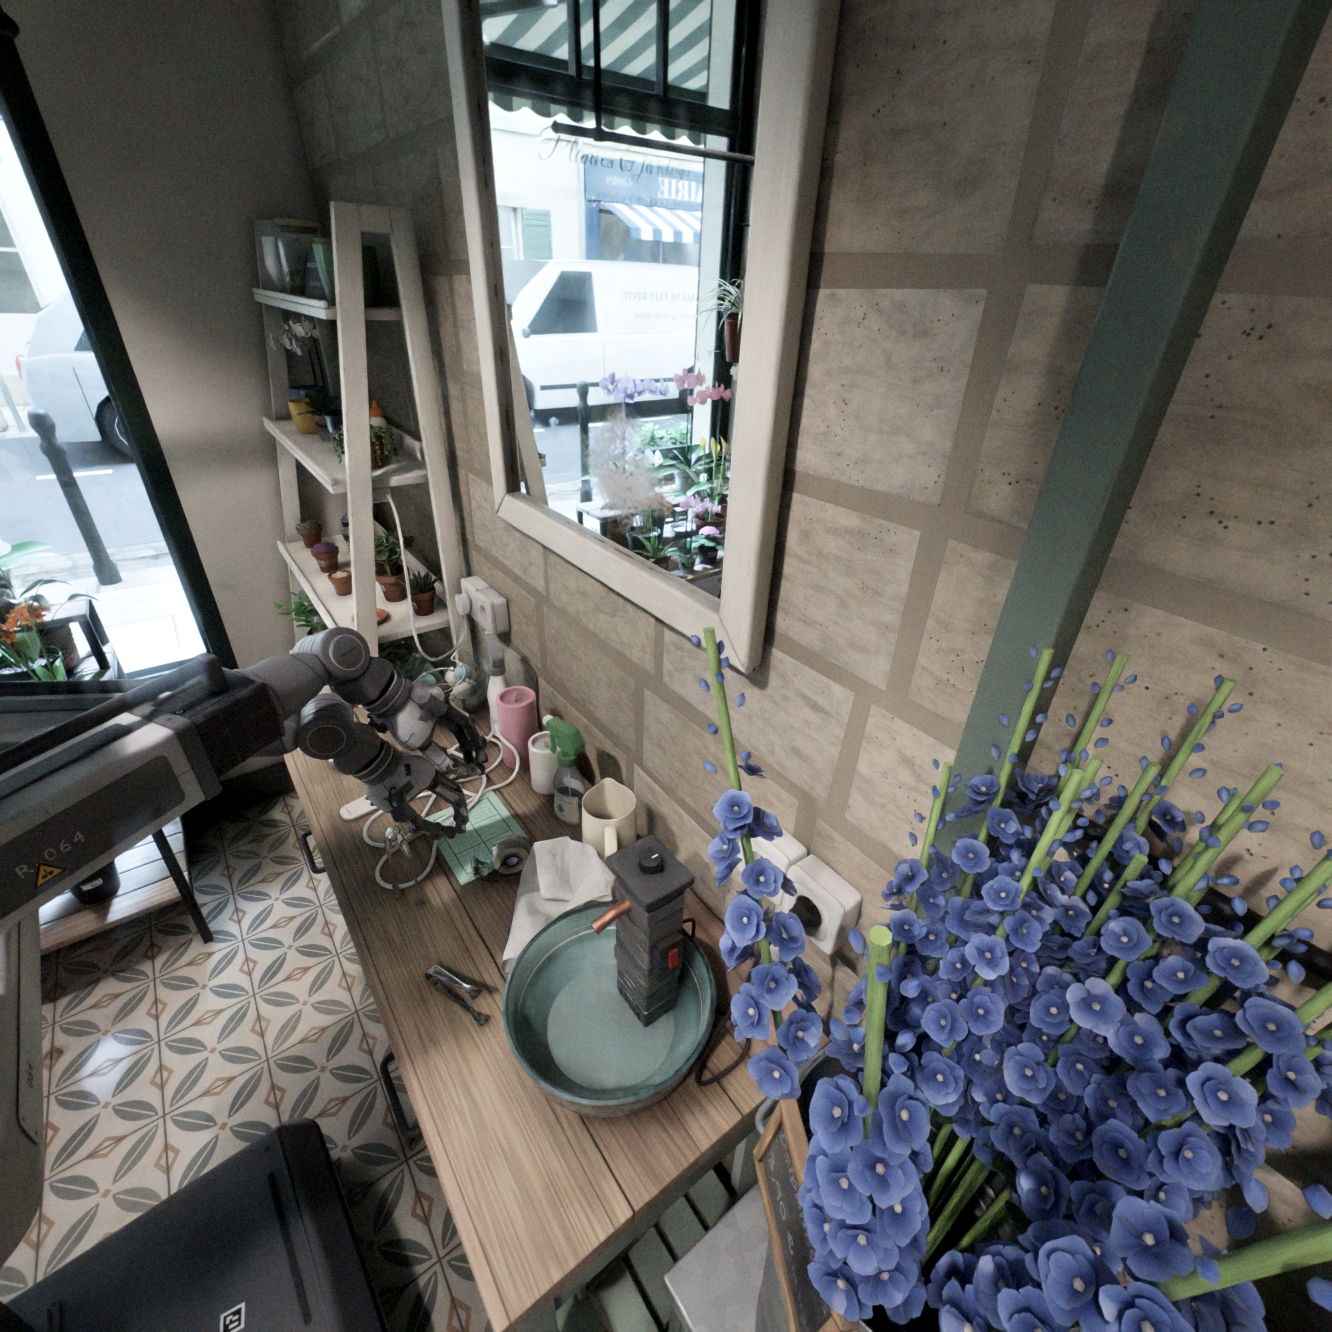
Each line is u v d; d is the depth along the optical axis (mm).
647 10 630
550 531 1070
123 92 1477
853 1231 289
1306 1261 153
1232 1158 363
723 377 681
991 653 476
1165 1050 344
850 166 530
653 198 692
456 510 1524
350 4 1209
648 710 1049
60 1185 1360
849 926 767
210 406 1790
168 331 1679
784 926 408
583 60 721
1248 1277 170
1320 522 369
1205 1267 167
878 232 526
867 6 487
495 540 1375
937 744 616
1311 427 361
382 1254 1275
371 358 1728
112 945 1829
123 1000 1695
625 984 846
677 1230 1141
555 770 1210
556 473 1035
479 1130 748
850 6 497
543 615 1287
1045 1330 250
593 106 728
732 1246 761
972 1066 445
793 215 543
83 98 1448
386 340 1579
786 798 823
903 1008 500
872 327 552
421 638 1838
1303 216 343
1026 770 552
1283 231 350
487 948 953
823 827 782
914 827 666
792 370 611
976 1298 289
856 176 528
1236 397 382
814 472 643
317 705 808
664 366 752
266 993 1718
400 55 1106
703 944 964
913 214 500
